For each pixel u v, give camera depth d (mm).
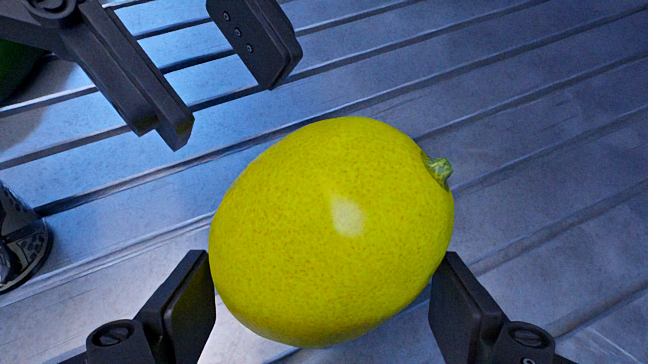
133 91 109
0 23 103
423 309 224
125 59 102
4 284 215
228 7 129
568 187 271
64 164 269
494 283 234
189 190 261
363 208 102
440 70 328
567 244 248
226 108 299
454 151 284
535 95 325
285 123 293
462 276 118
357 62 330
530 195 266
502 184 270
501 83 322
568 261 242
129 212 251
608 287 234
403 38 348
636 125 302
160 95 104
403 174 106
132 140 281
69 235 242
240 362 207
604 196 268
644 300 231
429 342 215
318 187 104
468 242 247
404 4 382
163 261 235
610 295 244
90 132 284
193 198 258
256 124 292
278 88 312
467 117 303
